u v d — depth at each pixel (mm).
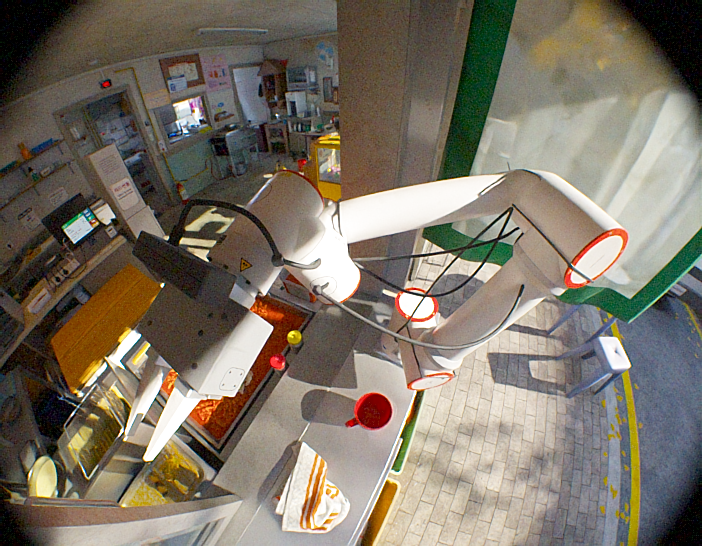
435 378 509
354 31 324
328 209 376
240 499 469
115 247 1298
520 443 1244
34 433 539
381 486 522
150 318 207
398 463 1141
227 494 483
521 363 1631
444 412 1443
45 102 1133
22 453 443
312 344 793
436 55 337
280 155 4824
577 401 1363
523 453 1197
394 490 864
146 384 195
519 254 312
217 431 700
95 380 820
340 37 341
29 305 876
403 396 672
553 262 266
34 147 1256
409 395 673
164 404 694
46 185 1561
